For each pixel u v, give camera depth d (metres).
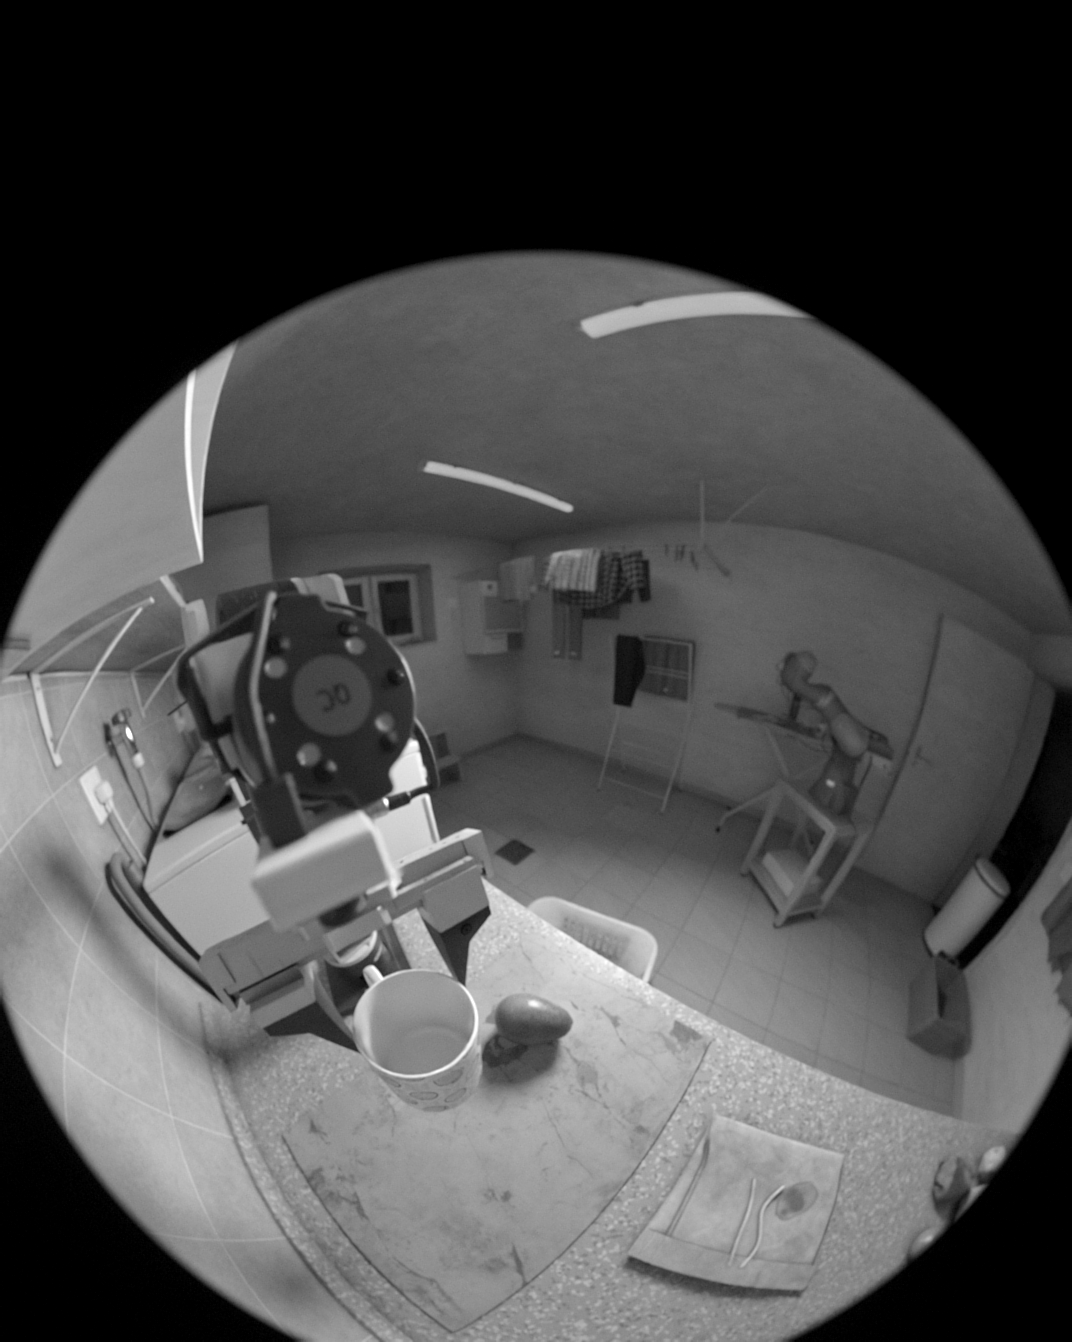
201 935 0.331
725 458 0.676
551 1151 0.246
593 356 0.244
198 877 0.318
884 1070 0.650
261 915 0.428
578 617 2.175
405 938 0.506
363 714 0.087
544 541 2.354
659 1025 0.375
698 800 2.607
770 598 1.544
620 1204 0.186
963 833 1.008
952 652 0.717
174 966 0.273
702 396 0.333
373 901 0.139
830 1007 1.018
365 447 0.586
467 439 0.705
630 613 2.287
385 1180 0.193
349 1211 0.144
